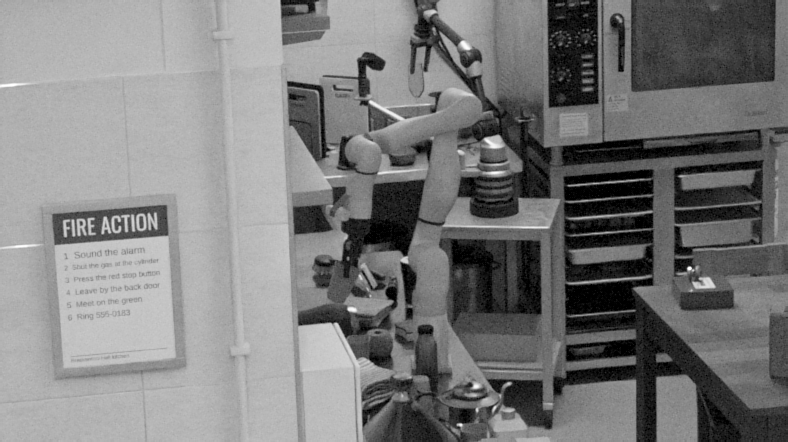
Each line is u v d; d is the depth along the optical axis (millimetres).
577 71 8098
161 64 4096
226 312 4231
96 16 4056
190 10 4075
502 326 8166
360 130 8627
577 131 8159
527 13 8240
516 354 8089
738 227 8398
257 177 4172
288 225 4204
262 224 4197
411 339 6357
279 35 4110
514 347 8084
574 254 8329
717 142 8451
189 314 4222
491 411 5630
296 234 7551
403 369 6139
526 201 8200
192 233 4182
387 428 5292
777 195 9070
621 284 8758
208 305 4223
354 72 8803
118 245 4154
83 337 4191
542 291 7932
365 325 6487
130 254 4162
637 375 7141
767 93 8224
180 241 4183
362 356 6076
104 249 4153
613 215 8285
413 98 8864
